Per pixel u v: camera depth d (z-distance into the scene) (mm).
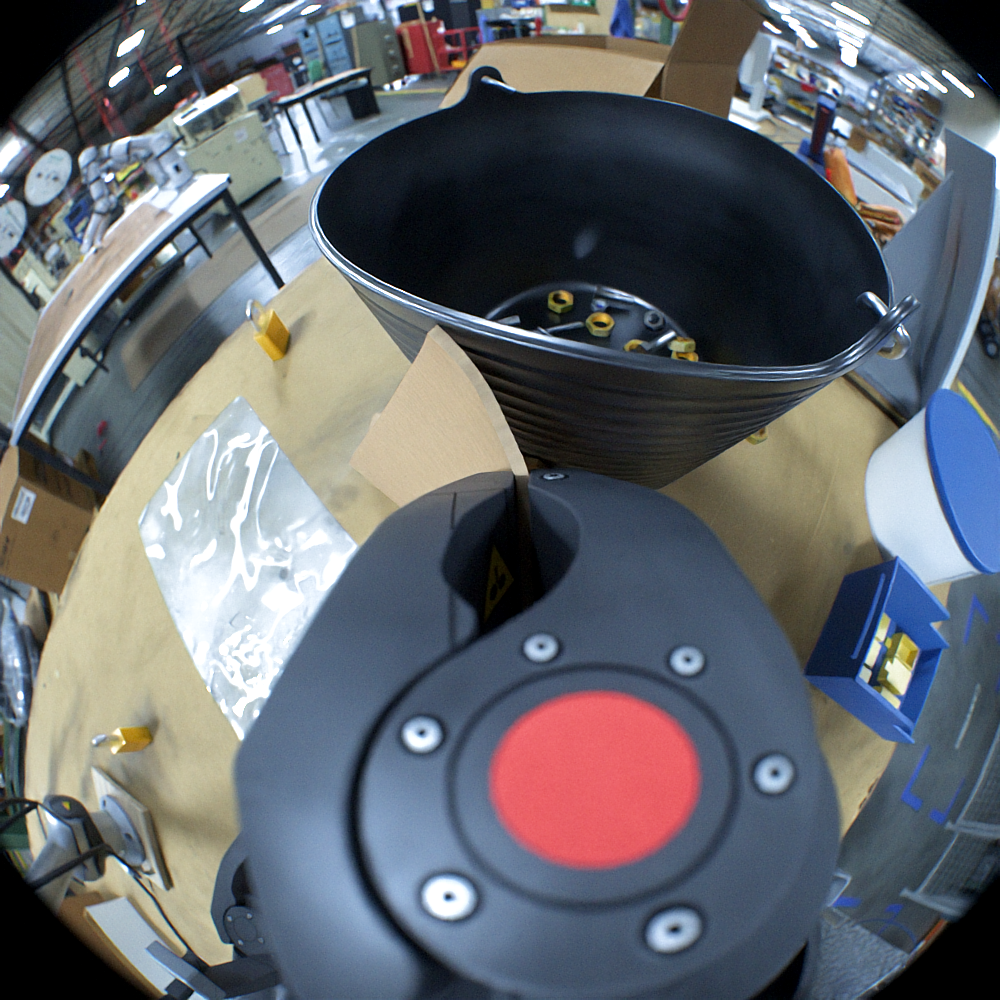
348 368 392
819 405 337
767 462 320
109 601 313
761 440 320
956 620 884
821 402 338
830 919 63
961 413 200
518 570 111
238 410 389
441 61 3745
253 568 319
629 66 266
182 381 1650
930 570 214
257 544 327
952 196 145
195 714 266
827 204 158
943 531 186
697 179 246
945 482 180
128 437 1568
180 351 1757
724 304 303
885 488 262
